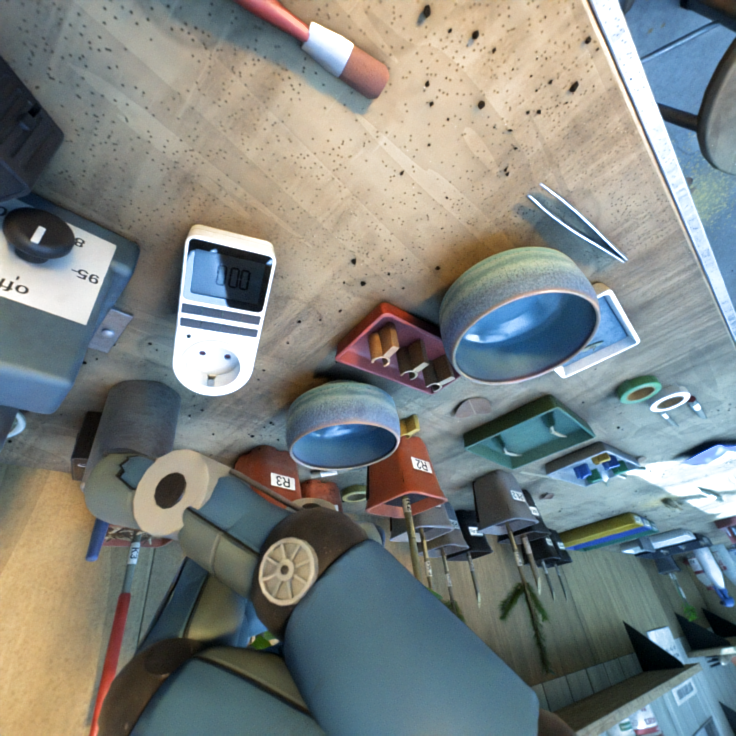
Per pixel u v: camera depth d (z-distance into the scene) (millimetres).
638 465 798
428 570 670
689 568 2755
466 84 236
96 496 149
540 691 1041
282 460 569
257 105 230
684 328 471
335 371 447
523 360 386
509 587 1170
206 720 92
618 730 1022
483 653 103
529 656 1080
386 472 556
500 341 396
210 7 194
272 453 561
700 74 1074
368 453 495
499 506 732
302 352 413
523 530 817
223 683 99
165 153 244
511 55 227
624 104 257
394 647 96
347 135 250
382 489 548
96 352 373
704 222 1490
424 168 273
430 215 304
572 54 231
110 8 190
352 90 231
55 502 533
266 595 110
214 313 295
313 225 297
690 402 618
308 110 236
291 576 110
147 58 207
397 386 489
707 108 540
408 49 218
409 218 303
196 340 303
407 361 411
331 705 91
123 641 513
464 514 955
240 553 122
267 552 115
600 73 241
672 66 1049
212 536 127
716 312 454
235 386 333
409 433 545
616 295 407
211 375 340
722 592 2046
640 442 758
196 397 451
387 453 473
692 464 844
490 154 272
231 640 127
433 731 84
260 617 117
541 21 216
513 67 232
